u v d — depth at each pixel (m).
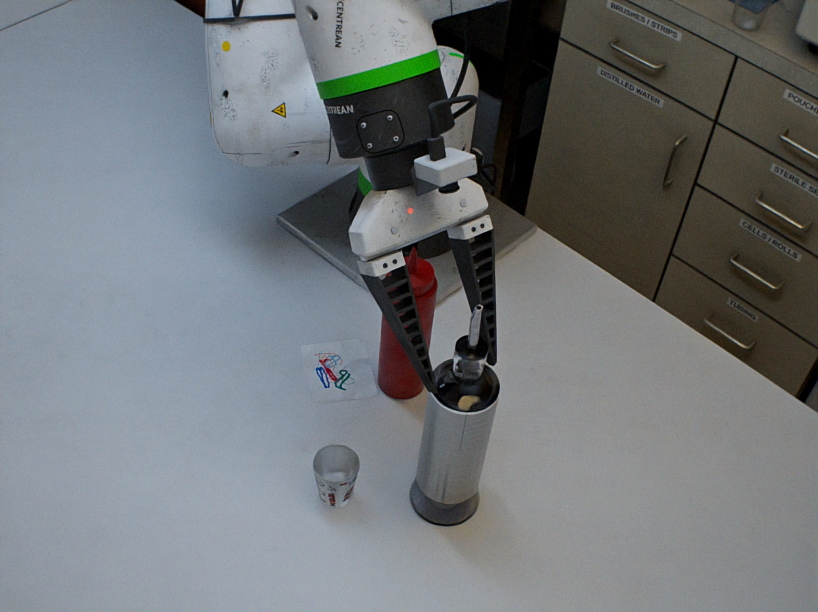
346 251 1.248
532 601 0.949
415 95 0.764
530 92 2.246
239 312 1.186
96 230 1.270
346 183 1.339
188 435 1.059
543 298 1.233
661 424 1.107
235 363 1.132
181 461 1.035
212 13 1.056
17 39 1.581
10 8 1.589
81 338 1.143
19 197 1.307
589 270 1.273
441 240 1.239
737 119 1.634
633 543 0.999
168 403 1.087
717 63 1.604
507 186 2.210
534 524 1.009
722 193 1.739
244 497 1.011
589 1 1.727
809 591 0.967
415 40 0.757
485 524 1.006
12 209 1.290
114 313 1.173
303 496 1.016
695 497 1.042
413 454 1.061
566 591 0.958
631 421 1.108
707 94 1.652
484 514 1.014
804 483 1.061
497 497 1.029
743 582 0.972
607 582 0.967
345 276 1.238
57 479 1.009
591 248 2.059
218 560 0.959
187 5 2.814
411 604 0.940
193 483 1.018
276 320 1.181
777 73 1.526
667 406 1.126
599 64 1.789
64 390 1.089
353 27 0.740
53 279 1.205
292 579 0.950
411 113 0.765
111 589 0.928
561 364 1.160
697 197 1.786
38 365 1.111
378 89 0.756
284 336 1.164
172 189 1.334
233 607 0.925
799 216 1.642
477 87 1.128
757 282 1.784
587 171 1.953
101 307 1.178
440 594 0.949
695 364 1.173
